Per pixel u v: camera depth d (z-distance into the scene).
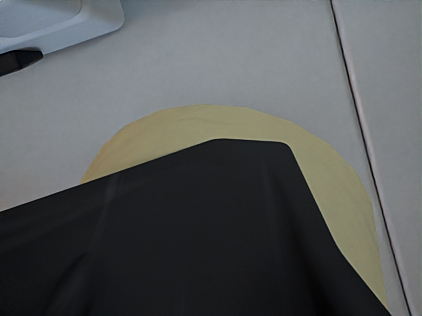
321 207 0.064
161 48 0.190
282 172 0.058
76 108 0.199
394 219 0.196
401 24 0.179
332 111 0.189
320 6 0.181
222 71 0.190
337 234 0.062
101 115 0.199
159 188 0.053
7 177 0.210
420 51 0.181
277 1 0.182
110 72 0.194
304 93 0.188
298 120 0.191
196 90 0.193
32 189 0.210
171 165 0.058
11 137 0.205
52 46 0.172
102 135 0.201
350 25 0.181
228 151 0.063
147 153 0.069
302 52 0.185
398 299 0.204
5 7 0.106
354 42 0.182
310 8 0.181
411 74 0.183
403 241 0.198
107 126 0.200
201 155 0.061
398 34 0.180
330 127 0.190
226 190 0.054
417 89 0.184
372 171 0.195
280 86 0.189
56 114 0.201
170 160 0.059
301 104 0.190
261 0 0.182
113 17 0.166
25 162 0.207
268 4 0.182
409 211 0.195
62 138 0.203
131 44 0.191
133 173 0.055
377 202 0.196
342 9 0.180
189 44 0.189
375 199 0.196
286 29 0.184
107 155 0.076
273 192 0.054
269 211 0.051
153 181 0.054
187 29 0.187
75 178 0.207
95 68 0.195
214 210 0.050
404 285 0.204
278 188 0.055
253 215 0.050
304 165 0.069
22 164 0.208
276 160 0.062
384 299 0.066
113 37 0.191
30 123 0.203
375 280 0.065
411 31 0.180
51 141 0.204
